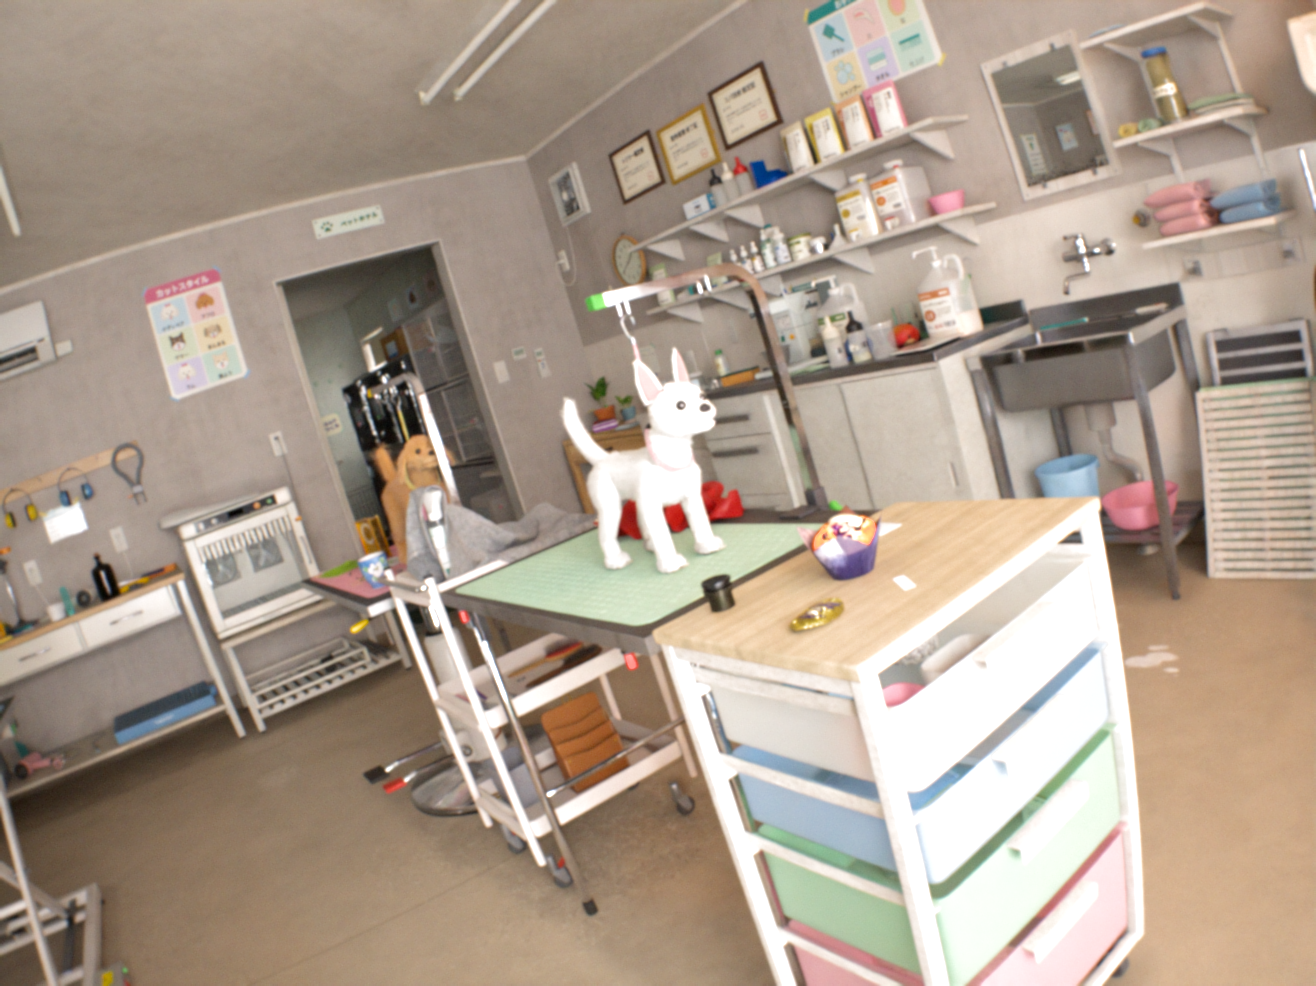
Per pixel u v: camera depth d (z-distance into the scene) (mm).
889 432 2990
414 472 2336
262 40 2455
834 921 1038
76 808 3218
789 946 1282
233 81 2668
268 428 4395
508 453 5147
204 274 4220
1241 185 2225
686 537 1587
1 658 3132
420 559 1957
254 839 2605
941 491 2887
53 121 2277
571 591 1449
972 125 2920
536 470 5239
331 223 4602
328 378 8891
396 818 2557
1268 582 2244
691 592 1248
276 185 4069
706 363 4559
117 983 1682
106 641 3427
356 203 4697
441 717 2116
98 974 1729
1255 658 1901
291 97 3037
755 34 3547
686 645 1018
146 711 3699
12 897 2403
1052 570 1075
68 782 3610
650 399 1301
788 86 3516
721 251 4191
